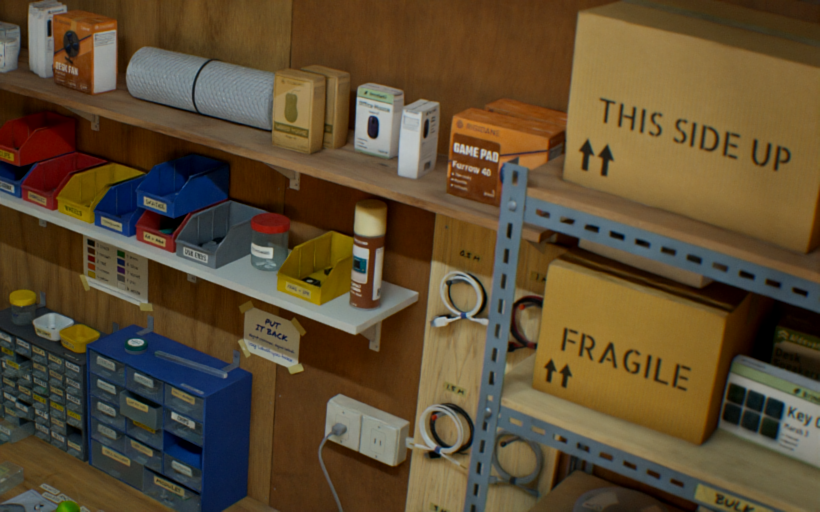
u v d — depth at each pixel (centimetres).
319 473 274.9
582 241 183.5
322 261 252.1
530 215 172.7
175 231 258.5
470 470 191.4
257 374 279.3
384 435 253.6
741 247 153.1
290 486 282.0
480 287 230.7
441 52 225.5
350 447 260.7
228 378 276.9
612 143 167.7
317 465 274.7
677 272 172.9
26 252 322.3
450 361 239.9
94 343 291.3
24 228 320.2
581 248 184.5
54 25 265.7
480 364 235.3
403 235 242.7
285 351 271.5
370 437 256.2
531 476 231.8
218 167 263.0
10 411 318.9
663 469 168.3
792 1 178.4
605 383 177.9
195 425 282.4
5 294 333.2
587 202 166.9
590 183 171.9
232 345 282.1
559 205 169.1
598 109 167.8
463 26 220.9
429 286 238.6
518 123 203.0
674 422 172.1
